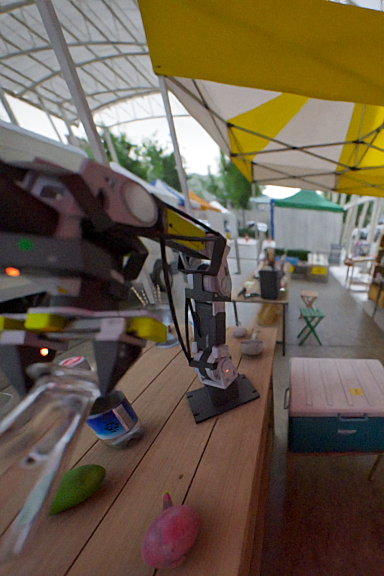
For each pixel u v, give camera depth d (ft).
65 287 0.656
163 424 1.622
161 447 1.456
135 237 0.849
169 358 2.396
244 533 1.084
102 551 0.986
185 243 1.067
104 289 0.740
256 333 3.123
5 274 0.575
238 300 6.112
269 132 8.790
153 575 0.936
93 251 0.573
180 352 2.522
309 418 2.819
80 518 1.087
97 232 0.715
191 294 1.368
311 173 11.615
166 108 3.671
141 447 1.446
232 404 1.813
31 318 0.662
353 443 3.218
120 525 1.073
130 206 0.771
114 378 0.694
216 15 3.152
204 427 1.624
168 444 1.479
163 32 3.211
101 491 1.199
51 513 1.043
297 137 9.548
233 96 6.015
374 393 3.099
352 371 3.556
